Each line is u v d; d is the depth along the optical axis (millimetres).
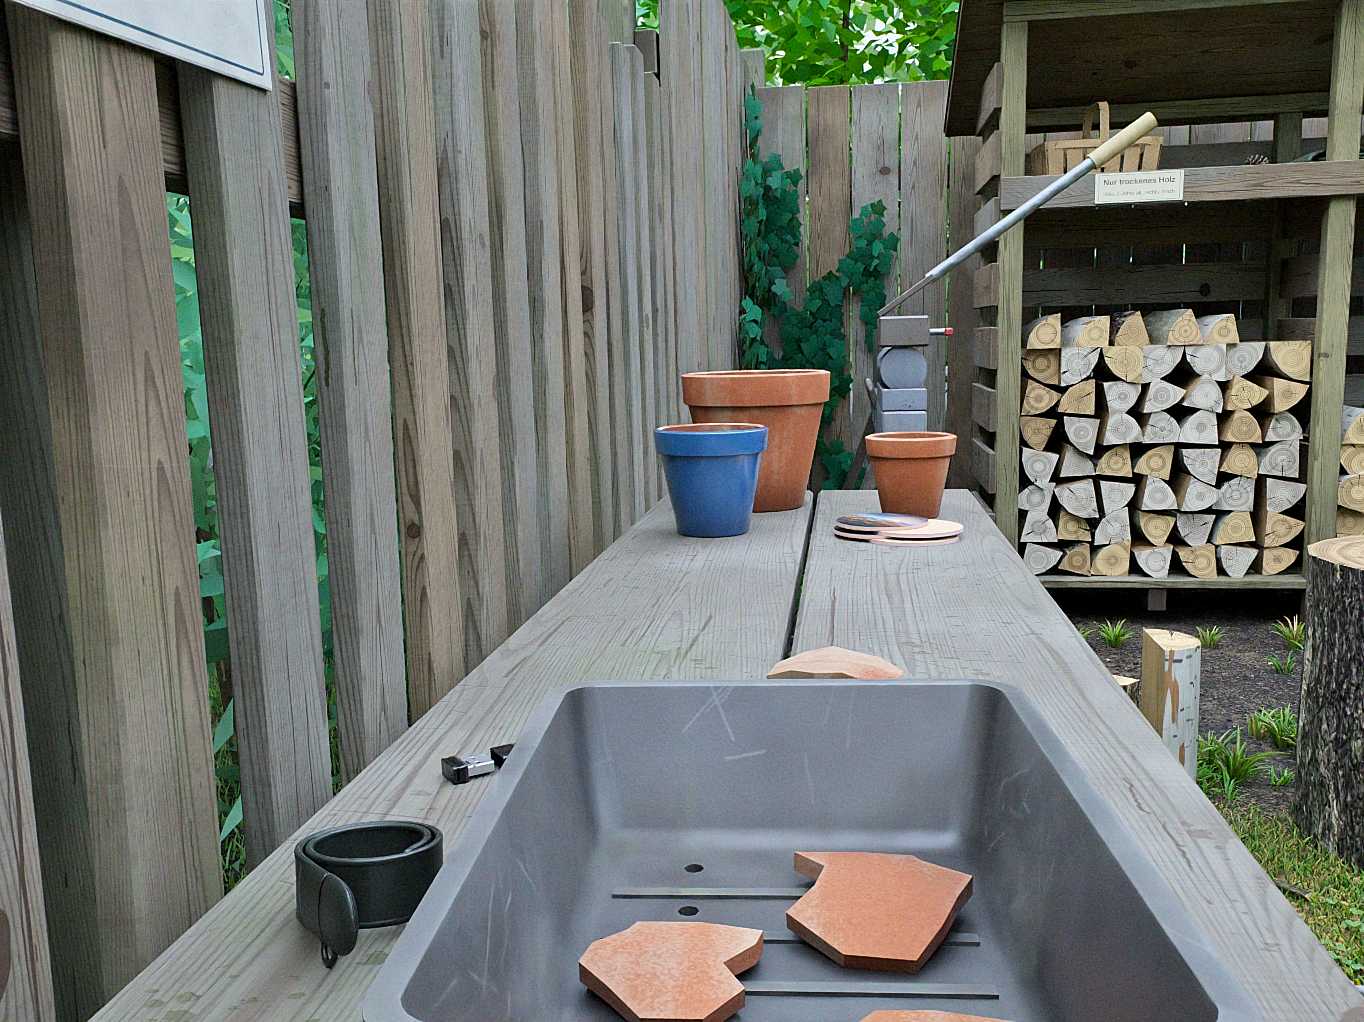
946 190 3642
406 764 532
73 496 465
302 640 630
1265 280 3414
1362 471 3098
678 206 2038
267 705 595
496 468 979
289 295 617
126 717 478
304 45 665
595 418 1382
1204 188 2980
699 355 2349
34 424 515
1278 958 354
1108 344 3223
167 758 507
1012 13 2995
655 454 1794
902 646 707
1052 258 3627
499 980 293
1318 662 1806
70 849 538
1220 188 2975
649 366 1745
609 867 413
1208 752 2158
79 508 466
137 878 487
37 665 516
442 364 849
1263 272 3418
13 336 503
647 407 1727
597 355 1374
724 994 319
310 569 640
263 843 607
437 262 839
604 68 1449
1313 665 1821
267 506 593
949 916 355
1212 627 3172
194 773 527
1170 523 3185
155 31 495
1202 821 451
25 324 510
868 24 10612
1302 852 1825
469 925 280
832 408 3762
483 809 325
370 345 722
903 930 348
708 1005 316
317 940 378
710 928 354
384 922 375
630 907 385
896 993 330
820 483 3829
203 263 562
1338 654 1756
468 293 910
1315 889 1698
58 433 462
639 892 392
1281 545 3207
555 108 1213
